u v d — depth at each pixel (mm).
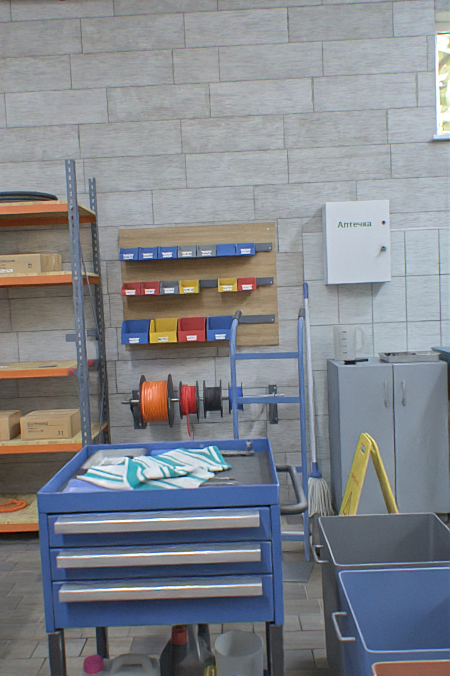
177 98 3658
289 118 3655
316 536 2967
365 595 1736
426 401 3334
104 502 1367
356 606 1738
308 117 3652
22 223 3698
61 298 3754
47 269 3374
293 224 3697
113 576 1378
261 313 3722
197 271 3711
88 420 3275
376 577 1733
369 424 3348
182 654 1636
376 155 3661
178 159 3682
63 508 1369
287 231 3701
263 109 3653
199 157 3680
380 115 3643
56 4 3631
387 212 3533
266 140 3666
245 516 1329
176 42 3634
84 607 1385
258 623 2442
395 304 3719
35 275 3228
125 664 1548
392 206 3680
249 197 3691
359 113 3645
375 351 3742
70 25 3638
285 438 3790
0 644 2372
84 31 3640
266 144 3668
